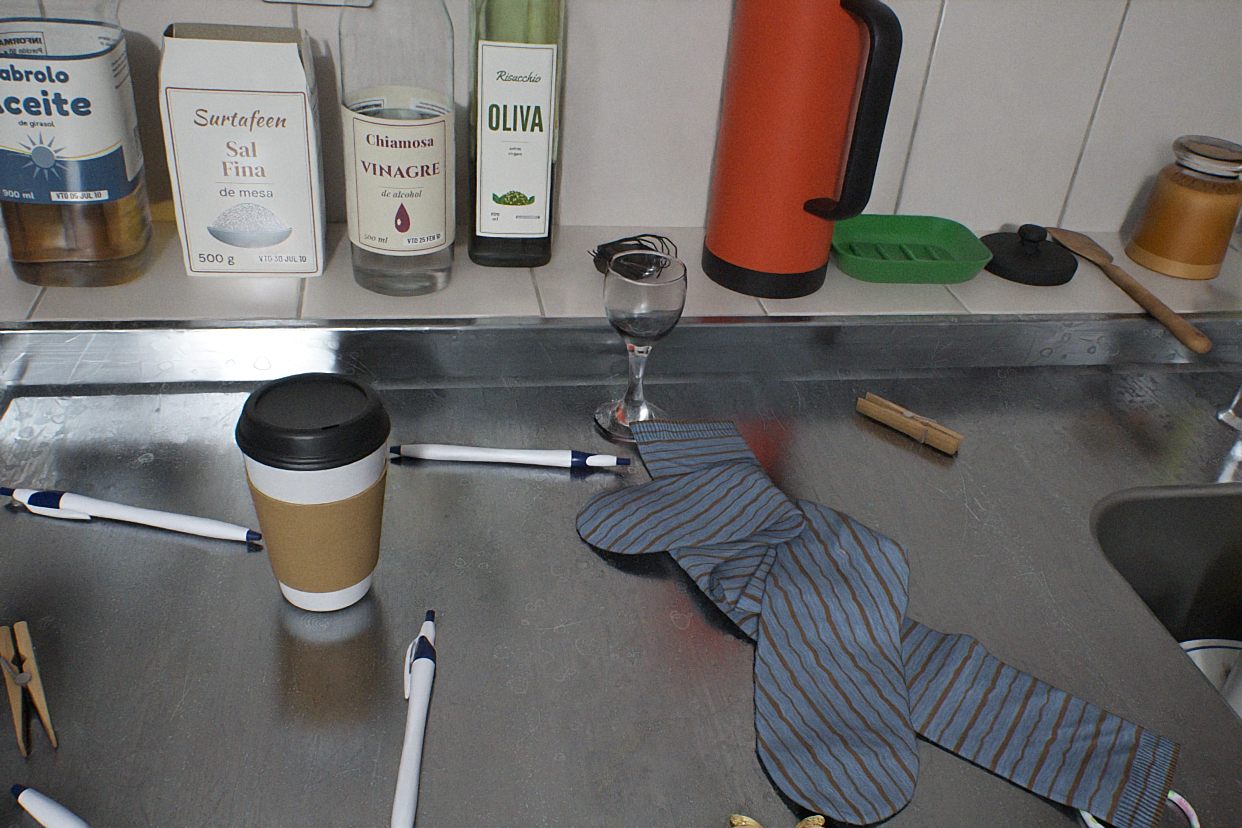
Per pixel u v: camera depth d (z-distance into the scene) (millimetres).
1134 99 893
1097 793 476
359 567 519
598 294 756
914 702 513
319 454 469
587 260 801
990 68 852
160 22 716
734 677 521
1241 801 488
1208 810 482
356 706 483
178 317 673
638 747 480
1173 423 768
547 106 719
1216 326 828
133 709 470
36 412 645
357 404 492
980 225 928
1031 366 812
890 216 875
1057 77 868
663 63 798
